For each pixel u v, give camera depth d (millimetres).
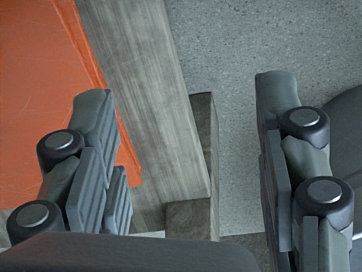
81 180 183
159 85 691
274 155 179
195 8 823
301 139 185
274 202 171
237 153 1024
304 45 857
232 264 52
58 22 601
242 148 1015
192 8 823
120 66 674
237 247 62
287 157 178
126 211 236
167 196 832
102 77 679
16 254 51
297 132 185
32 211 172
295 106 198
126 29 638
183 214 825
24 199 807
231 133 991
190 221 817
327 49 860
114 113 225
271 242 199
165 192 827
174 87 692
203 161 798
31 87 664
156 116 726
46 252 53
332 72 889
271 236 201
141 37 644
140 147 766
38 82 659
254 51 870
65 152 193
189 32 852
